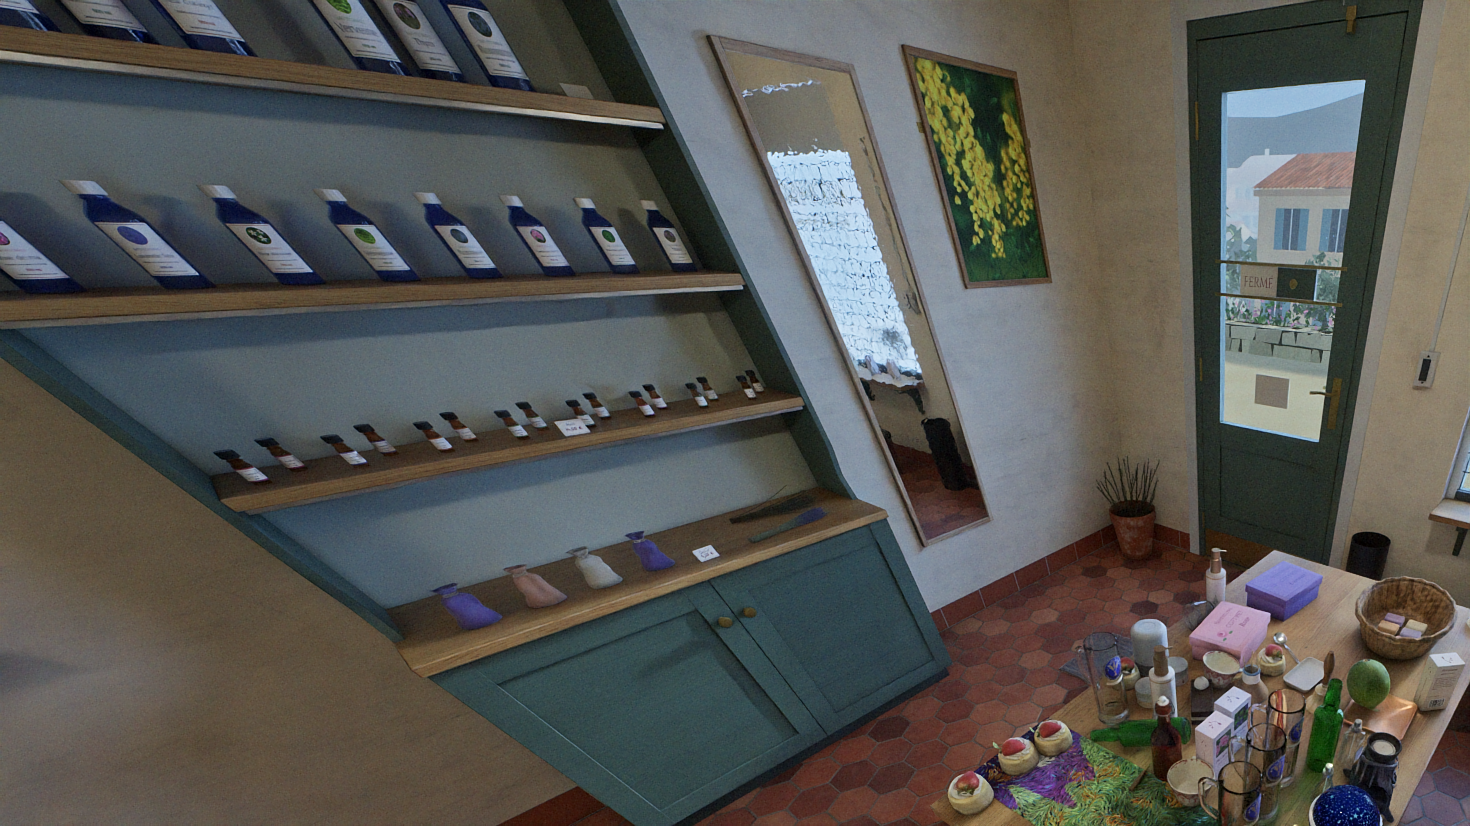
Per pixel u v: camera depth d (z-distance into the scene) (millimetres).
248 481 1123
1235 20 1897
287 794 1386
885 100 1806
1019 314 2475
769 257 1726
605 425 1463
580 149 1356
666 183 1459
